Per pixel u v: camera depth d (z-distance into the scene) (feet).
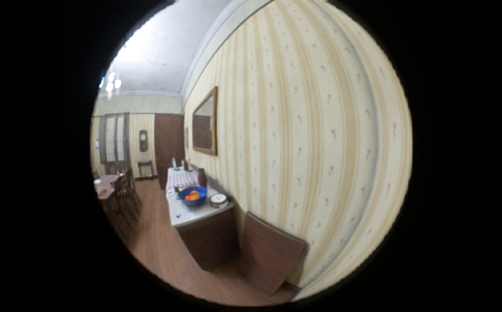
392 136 0.296
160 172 7.428
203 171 3.166
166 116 7.813
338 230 0.806
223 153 2.836
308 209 1.180
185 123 8.392
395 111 0.219
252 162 1.985
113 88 3.875
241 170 2.262
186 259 2.012
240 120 2.189
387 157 0.367
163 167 7.711
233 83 2.341
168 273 0.984
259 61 1.671
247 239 1.934
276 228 1.552
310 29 0.829
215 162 3.310
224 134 2.735
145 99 8.329
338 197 0.897
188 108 7.234
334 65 0.799
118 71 2.671
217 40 3.358
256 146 1.883
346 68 0.700
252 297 0.831
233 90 2.347
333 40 0.672
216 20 2.987
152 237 2.339
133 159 7.642
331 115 0.959
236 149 2.353
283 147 1.479
